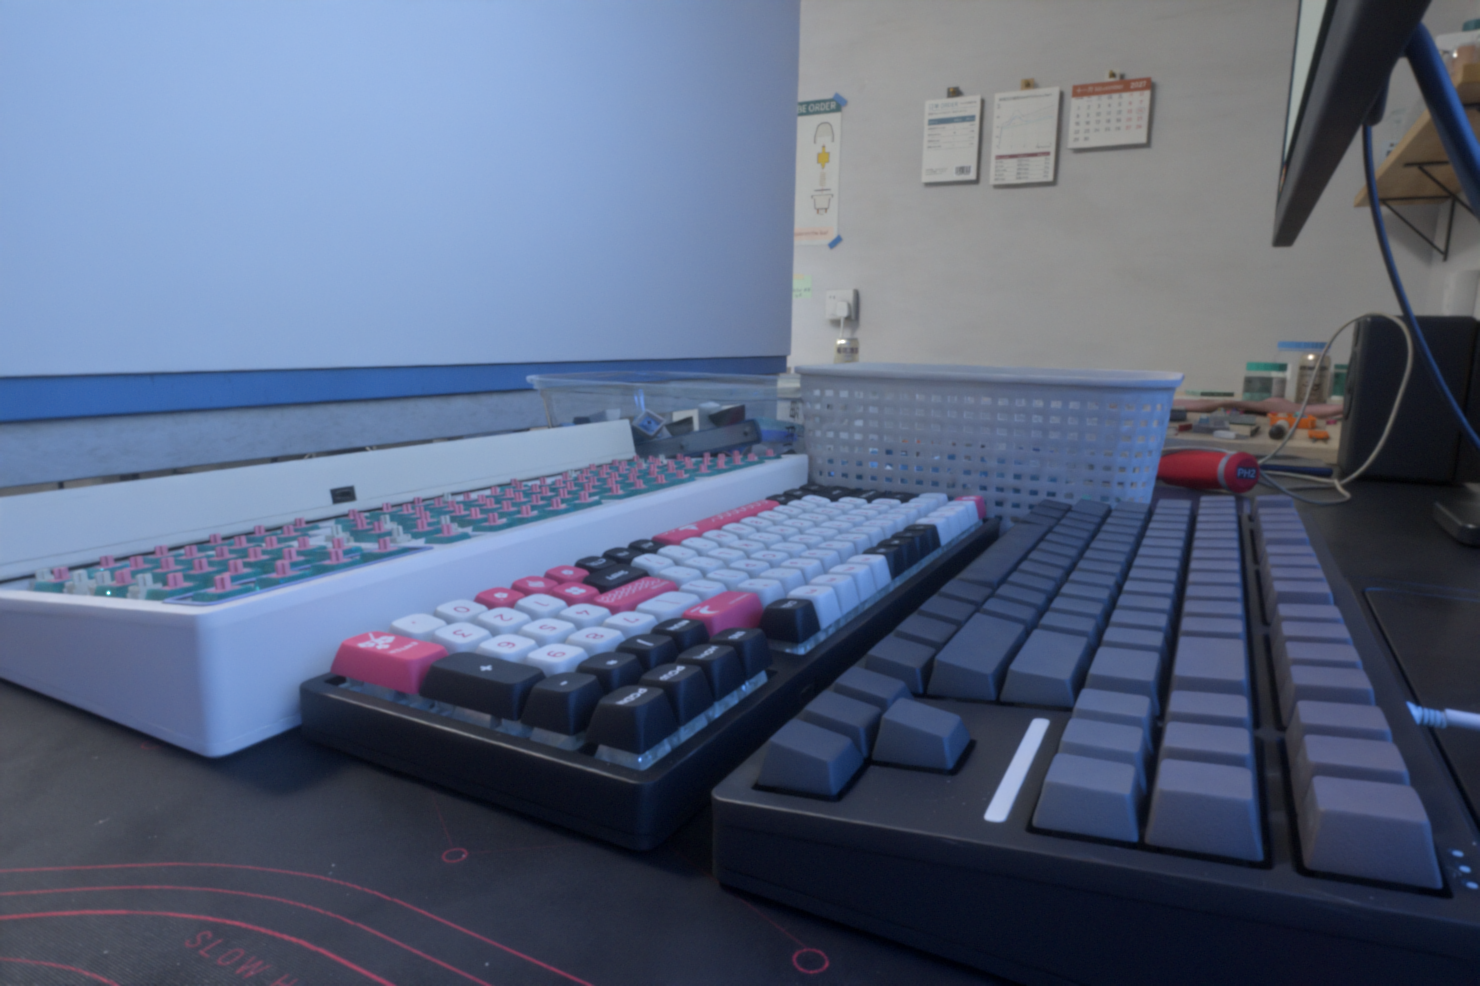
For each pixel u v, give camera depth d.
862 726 0.207
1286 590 0.277
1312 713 0.186
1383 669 0.232
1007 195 2.377
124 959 0.170
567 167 0.913
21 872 0.196
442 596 0.311
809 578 0.343
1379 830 0.143
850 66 2.527
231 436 0.662
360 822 0.218
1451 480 0.805
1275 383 1.732
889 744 0.201
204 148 0.610
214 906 0.186
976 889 0.166
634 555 0.368
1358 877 0.147
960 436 0.527
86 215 0.555
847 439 0.560
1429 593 0.462
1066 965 0.160
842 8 2.514
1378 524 0.636
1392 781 0.158
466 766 0.227
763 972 0.169
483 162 0.819
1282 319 2.125
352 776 0.240
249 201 0.640
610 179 0.972
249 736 0.252
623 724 0.212
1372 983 0.138
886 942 0.178
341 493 0.438
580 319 0.953
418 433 0.807
